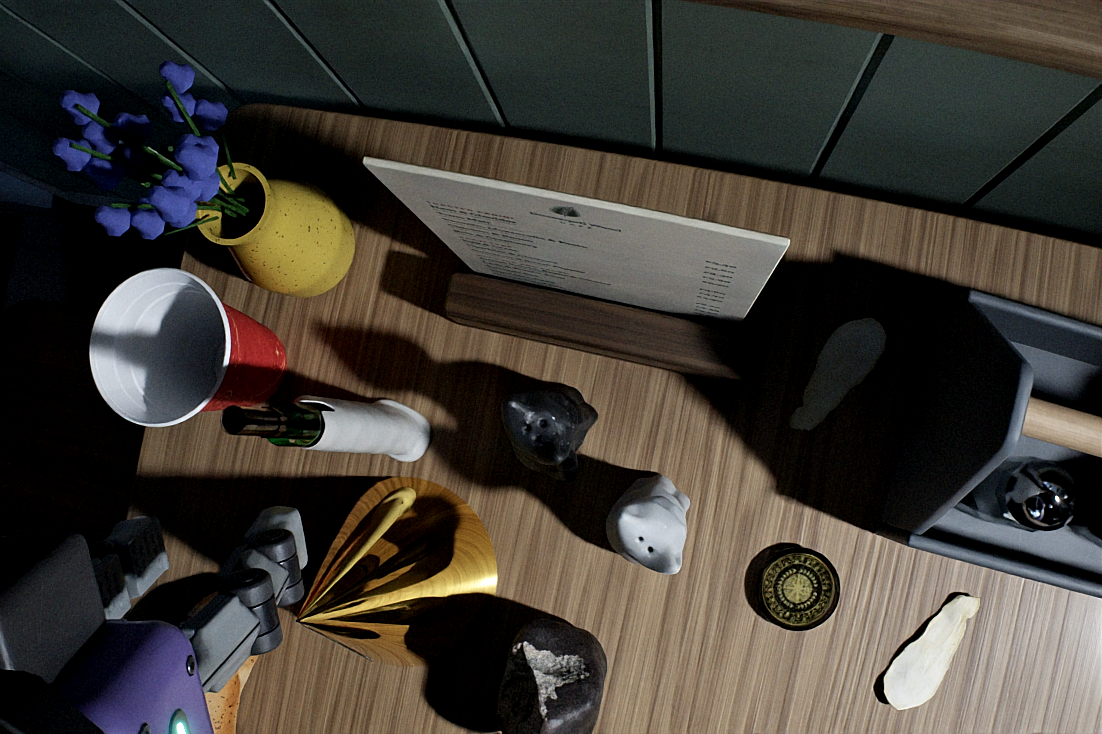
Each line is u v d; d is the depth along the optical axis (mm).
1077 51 282
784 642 492
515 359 526
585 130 637
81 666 159
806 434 499
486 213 349
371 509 483
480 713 512
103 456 878
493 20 483
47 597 153
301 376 544
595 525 512
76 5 552
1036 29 282
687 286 401
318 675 528
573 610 510
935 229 498
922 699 472
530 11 464
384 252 543
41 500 885
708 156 637
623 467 512
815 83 477
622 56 498
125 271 1389
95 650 164
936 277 496
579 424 466
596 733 502
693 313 471
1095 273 482
